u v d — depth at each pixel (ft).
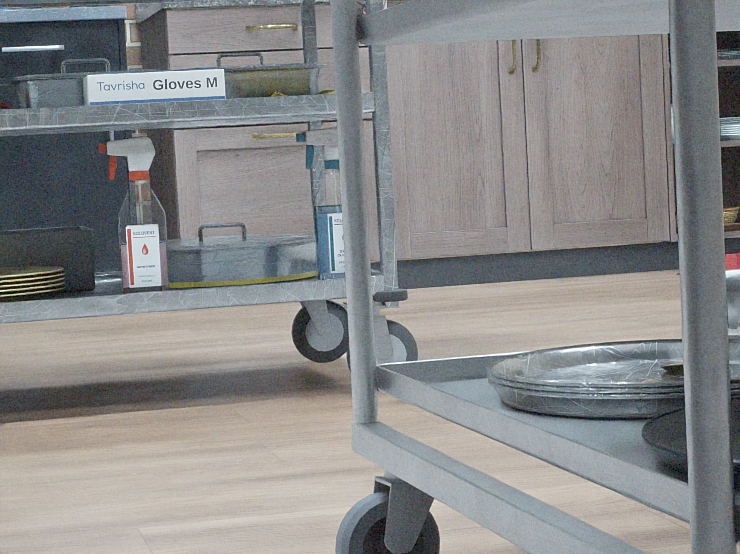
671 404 4.759
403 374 5.749
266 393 10.421
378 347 10.189
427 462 4.930
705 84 3.226
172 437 8.976
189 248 10.359
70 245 10.660
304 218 16.880
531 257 17.631
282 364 11.794
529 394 4.945
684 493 3.535
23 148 16.627
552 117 17.392
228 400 10.212
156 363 12.244
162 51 16.838
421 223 17.147
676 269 17.994
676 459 3.942
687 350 3.283
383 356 10.199
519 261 17.605
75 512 7.189
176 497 7.390
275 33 16.688
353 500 7.126
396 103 16.996
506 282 17.526
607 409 4.815
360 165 5.599
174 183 16.669
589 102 17.471
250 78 10.498
